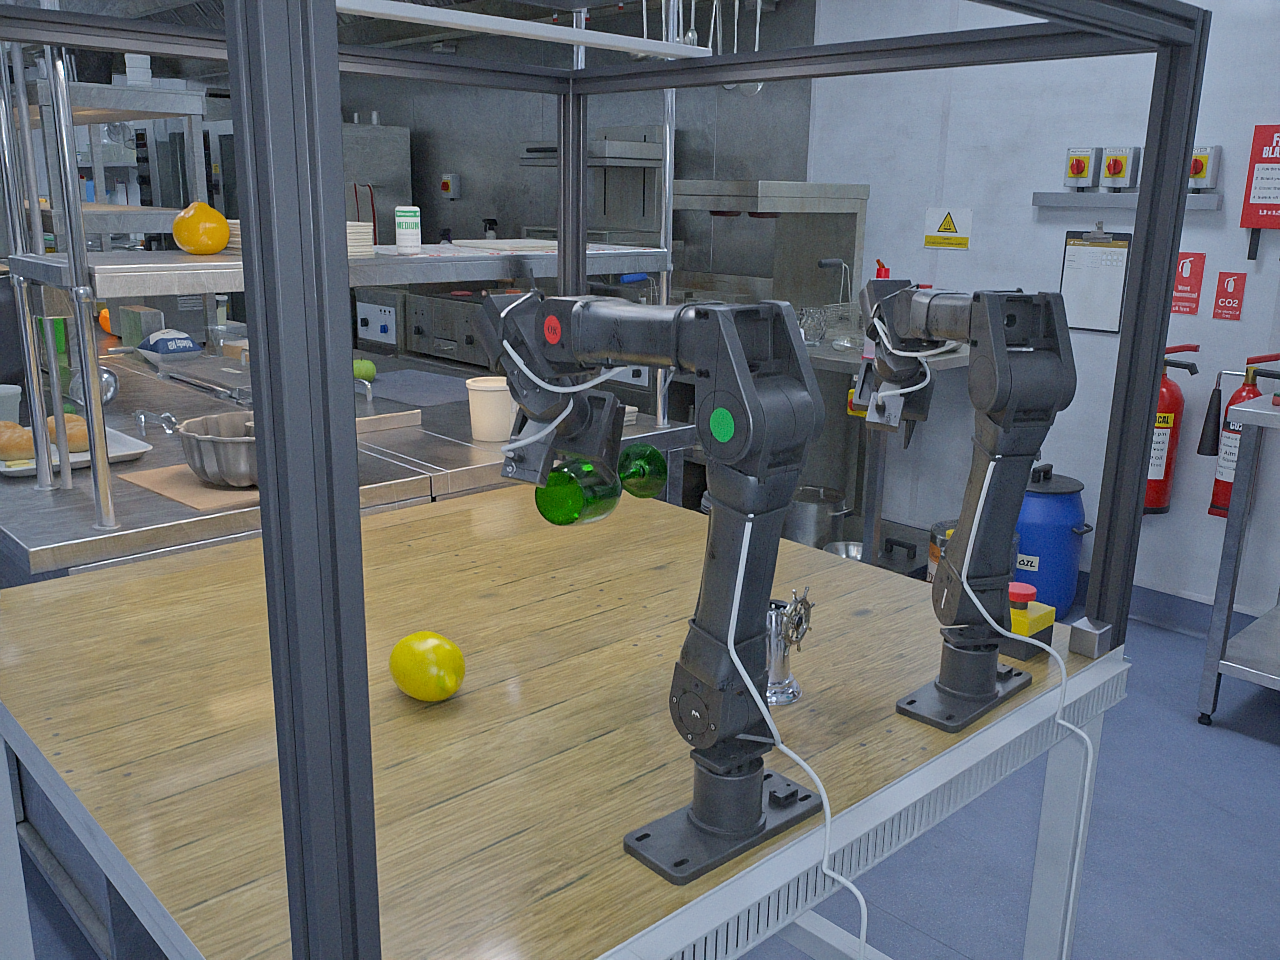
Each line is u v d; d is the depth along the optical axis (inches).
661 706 47.26
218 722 45.04
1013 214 153.68
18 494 71.43
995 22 151.10
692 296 184.35
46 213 115.93
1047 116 147.98
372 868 25.47
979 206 157.18
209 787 40.18
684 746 43.89
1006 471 44.19
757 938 35.21
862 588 62.03
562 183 78.79
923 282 165.70
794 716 46.61
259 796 39.66
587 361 38.83
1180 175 48.64
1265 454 135.16
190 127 123.64
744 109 184.92
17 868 60.34
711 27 160.28
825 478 169.34
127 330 126.27
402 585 60.99
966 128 156.69
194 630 54.26
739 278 183.34
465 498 78.40
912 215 165.22
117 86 116.66
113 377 98.01
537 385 41.56
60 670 49.51
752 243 188.34
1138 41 46.19
